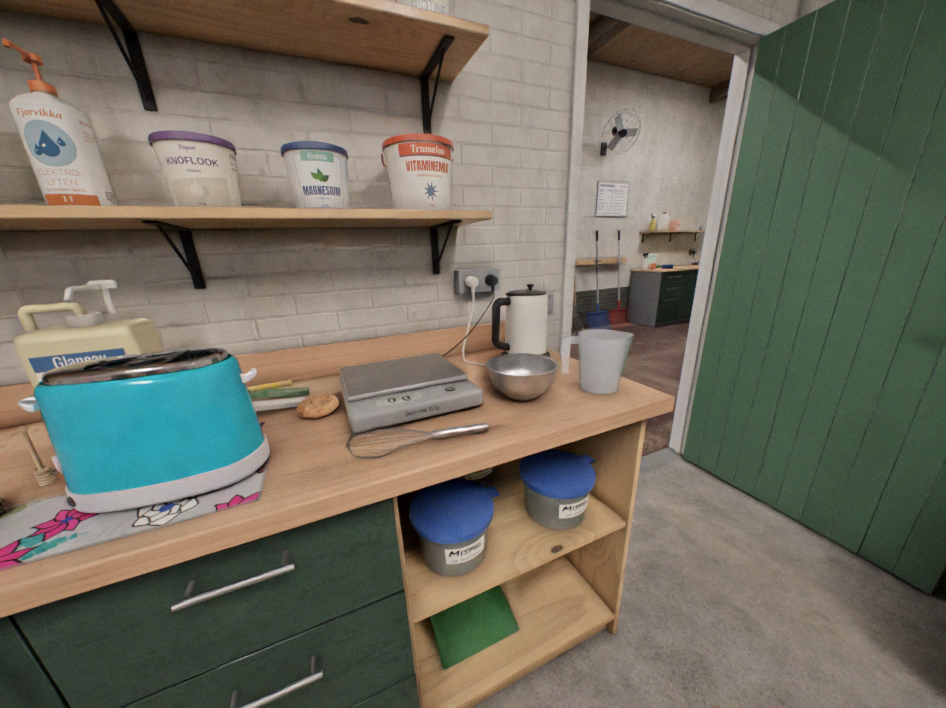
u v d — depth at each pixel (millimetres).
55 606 450
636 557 1422
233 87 813
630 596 1264
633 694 986
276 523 501
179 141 661
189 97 787
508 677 958
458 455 615
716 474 1885
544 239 1271
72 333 655
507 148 1122
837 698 958
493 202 1152
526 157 1156
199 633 539
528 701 980
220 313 924
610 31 3496
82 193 654
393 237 1052
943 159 1055
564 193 1253
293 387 979
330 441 680
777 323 1519
